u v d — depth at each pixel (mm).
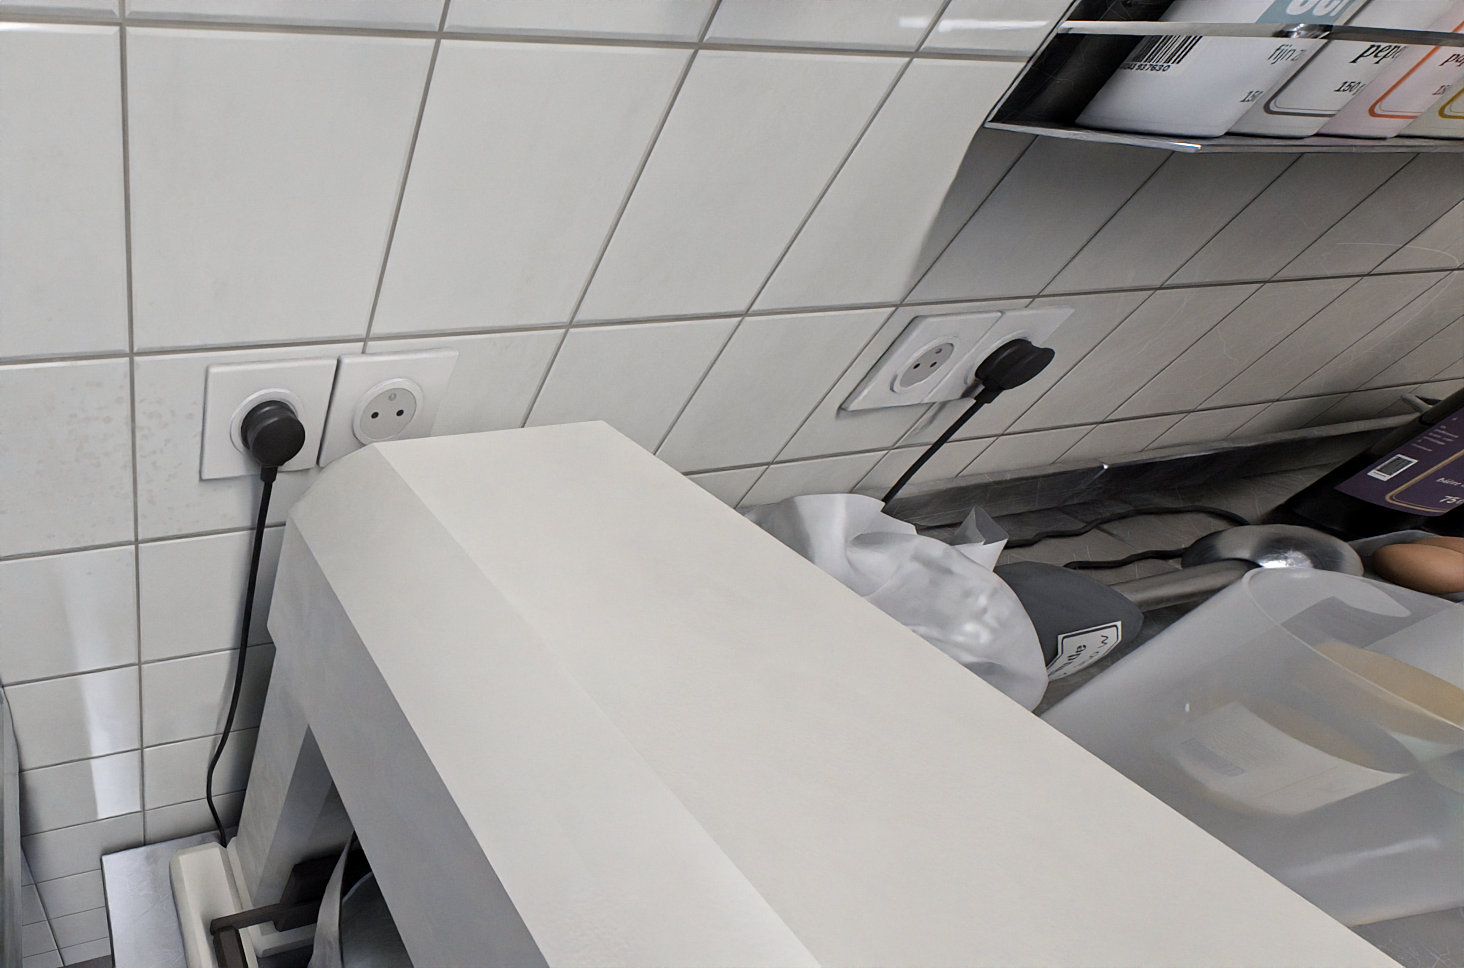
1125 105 341
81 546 442
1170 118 331
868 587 423
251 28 267
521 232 358
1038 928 155
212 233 320
